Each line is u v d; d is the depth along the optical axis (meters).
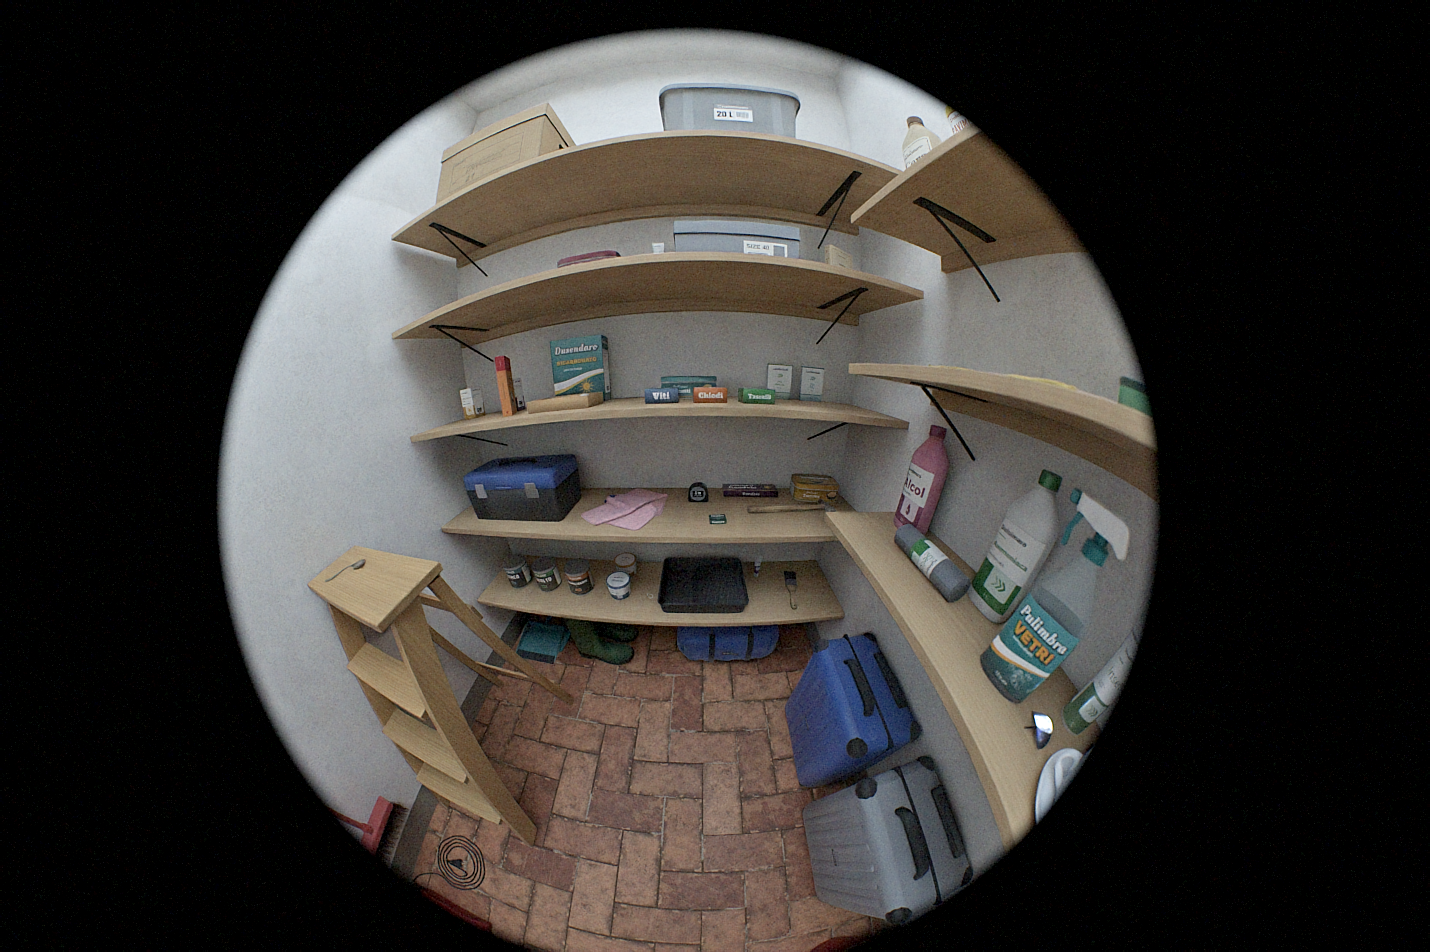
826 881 0.271
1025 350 0.234
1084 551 0.109
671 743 0.854
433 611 0.743
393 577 0.367
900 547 0.479
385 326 0.466
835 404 0.836
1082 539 0.162
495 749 0.722
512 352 0.861
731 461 1.046
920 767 0.335
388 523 0.586
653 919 0.255
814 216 0.599
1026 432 0.260
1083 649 0.121
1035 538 0.215
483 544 1.074
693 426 0.990
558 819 0.537
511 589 1.061
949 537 0.482
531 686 1.028
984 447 0.376
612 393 0.941
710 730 0.902
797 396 0.922
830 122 0.376
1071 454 0.182
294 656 0.192
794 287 0.595
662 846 0.497
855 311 0.717
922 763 0.341
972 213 0.164
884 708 0.496
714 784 0.703
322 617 0.312
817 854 0.367
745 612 0.983
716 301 0.771
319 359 0.278
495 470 0.816
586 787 0.667
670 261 0.469
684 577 1.168
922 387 0.356
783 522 0.841
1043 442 0.236
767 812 0.590
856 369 0.463
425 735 0.410
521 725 0.846
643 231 0.674
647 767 0.762
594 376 0.808
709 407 0.617
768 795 0.648
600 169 0.403
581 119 0.405
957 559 0.437
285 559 0.228
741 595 0.996
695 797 0.661
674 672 1.159
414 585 0.360
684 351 0.870
